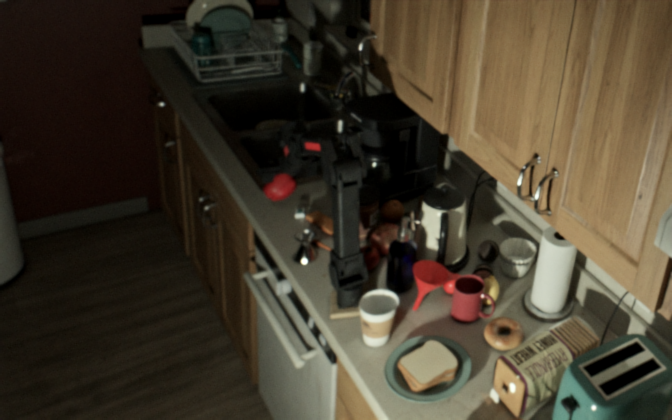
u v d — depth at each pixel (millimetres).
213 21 2785
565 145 1318
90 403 2298
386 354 1590
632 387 1402
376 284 1796
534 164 1384
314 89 2781
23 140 2778
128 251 2976
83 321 2596
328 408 1804
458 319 1722
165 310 2719
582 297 1874
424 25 1649
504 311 1795
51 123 2821
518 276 1927
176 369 2483
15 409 2224
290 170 1833
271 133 2406
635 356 1480
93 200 3062
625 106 1179
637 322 1721
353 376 1544
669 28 1076
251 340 2279
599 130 1239
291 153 1751
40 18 2646
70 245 2942
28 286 2695
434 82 1673
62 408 2262
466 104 1564
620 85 1179
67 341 2501
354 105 2026
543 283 1772
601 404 1345
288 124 1802
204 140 2267
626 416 1375
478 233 2086
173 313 2713
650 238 1185
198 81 2629
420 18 1658
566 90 1289
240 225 2149
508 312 1795
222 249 2406
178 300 2778
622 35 1156
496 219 2138
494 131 1498
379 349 1599
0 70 2627
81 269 2830
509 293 1864
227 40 2801
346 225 1611
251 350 2300
